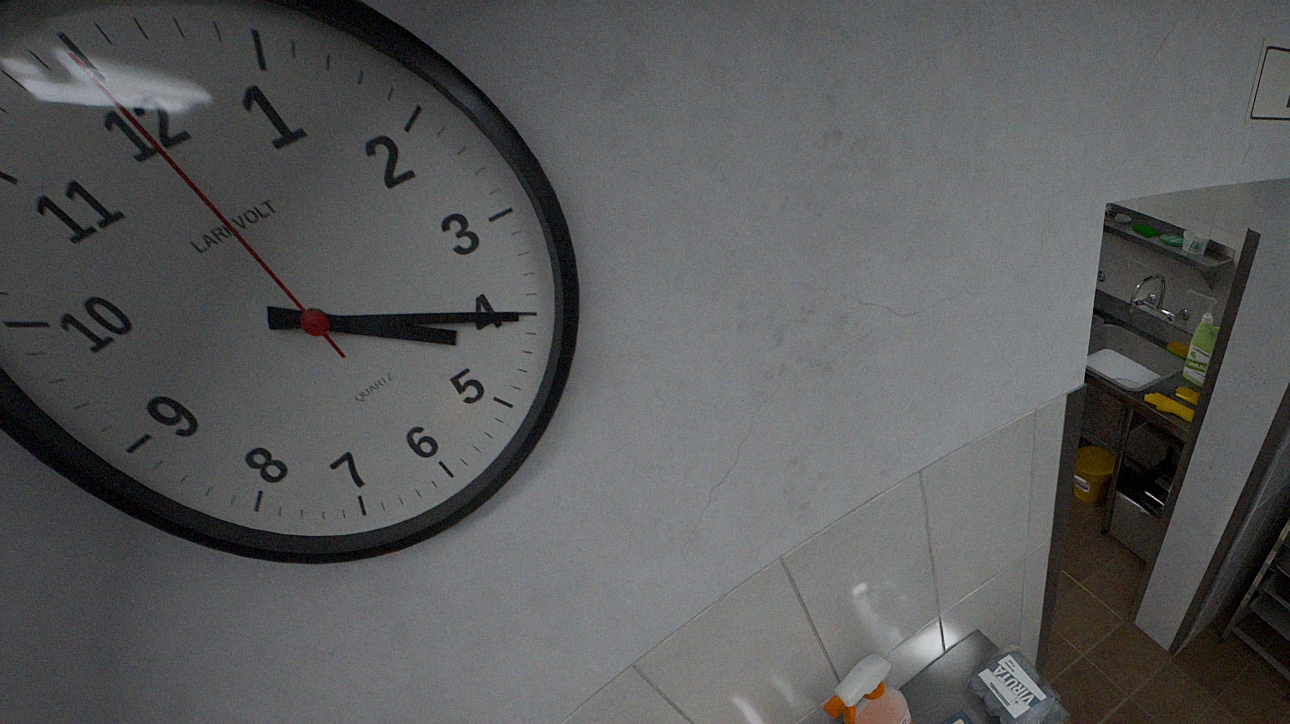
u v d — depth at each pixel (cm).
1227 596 264.2
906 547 74.7
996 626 111.3
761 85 24.6
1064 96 37.3
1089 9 30.9
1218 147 52.3
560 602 43.3
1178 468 191.1
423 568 31.5
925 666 102.4
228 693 23.6
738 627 62.7
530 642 43.3
